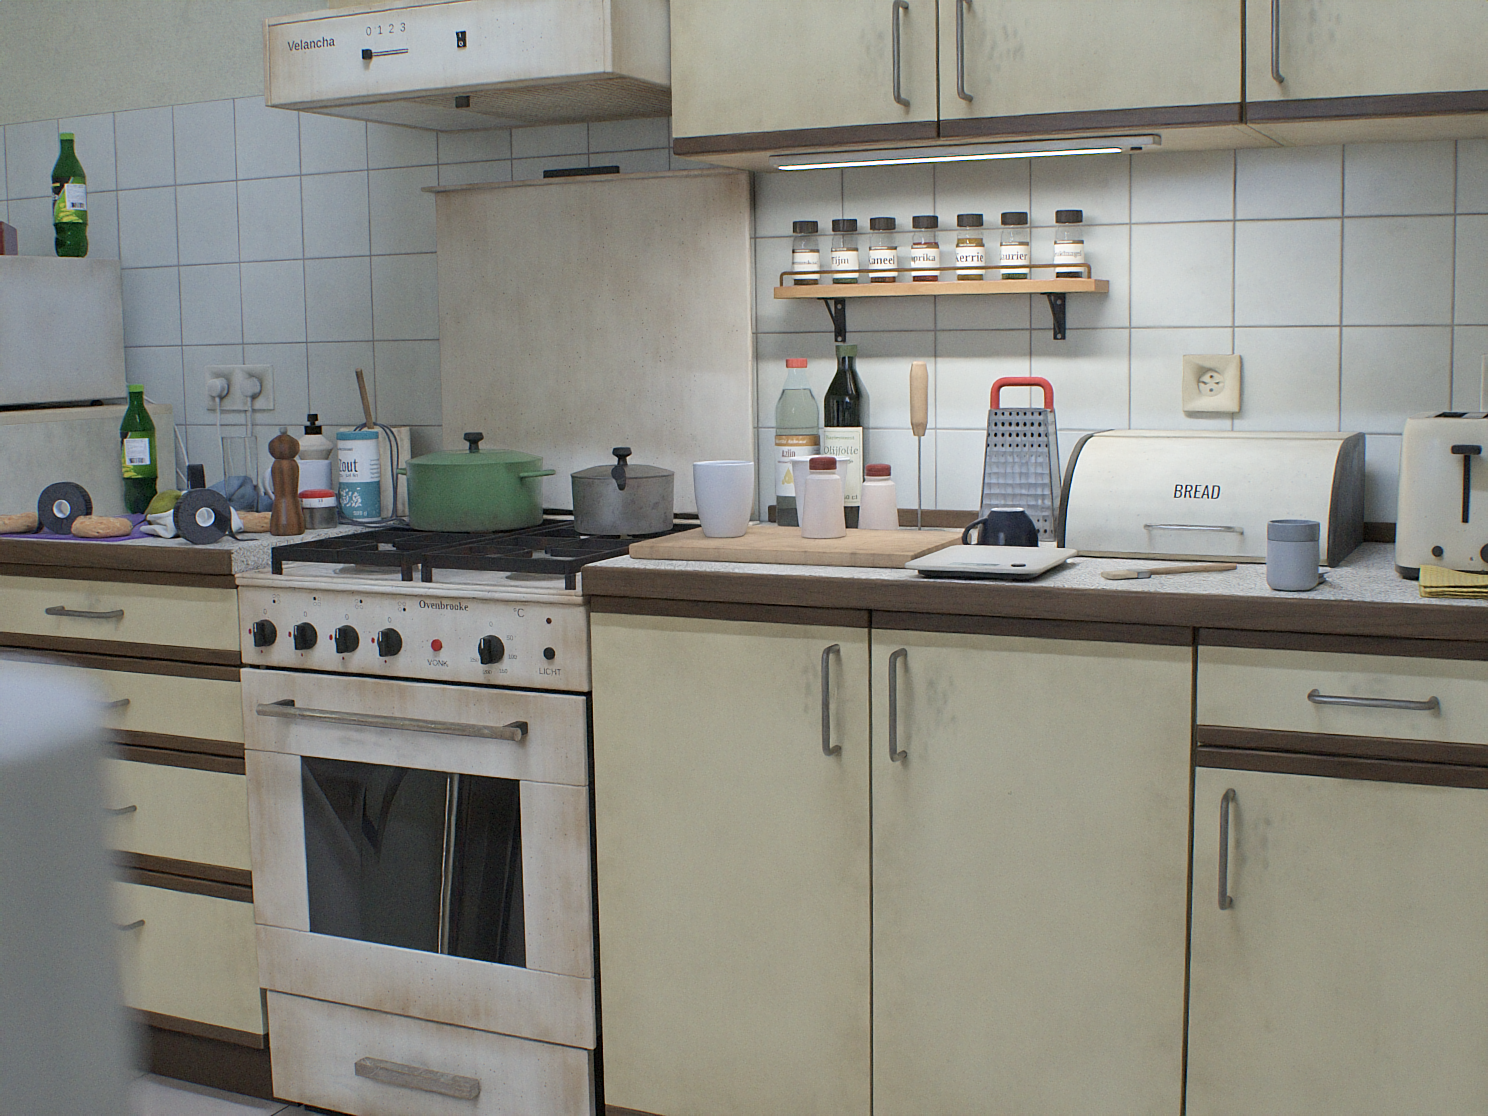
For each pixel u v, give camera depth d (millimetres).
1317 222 2514
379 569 2698
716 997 2414
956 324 2762
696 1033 2435
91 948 120
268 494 2997
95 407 3254
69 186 3263
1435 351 2466
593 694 2440
